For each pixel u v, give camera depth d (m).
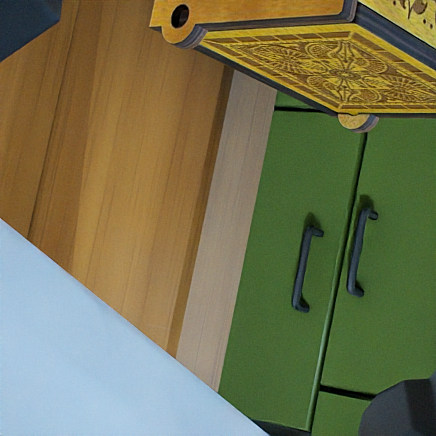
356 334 1.562
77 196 0.331
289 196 1.663
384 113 0.287
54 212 0.335
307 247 1.591
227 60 0.269
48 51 0.337
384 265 1.562
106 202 0.325
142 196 0.319
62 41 0.341
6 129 0.327
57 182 0.336
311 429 1.570
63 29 0.341
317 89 0.278
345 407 1.548
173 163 0.316
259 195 1.690
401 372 1.517
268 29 0.239
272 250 1.659
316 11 0.225
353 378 1.551
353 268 1.546
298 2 0.228
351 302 1.576
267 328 1.637
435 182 1.548
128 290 0.315
